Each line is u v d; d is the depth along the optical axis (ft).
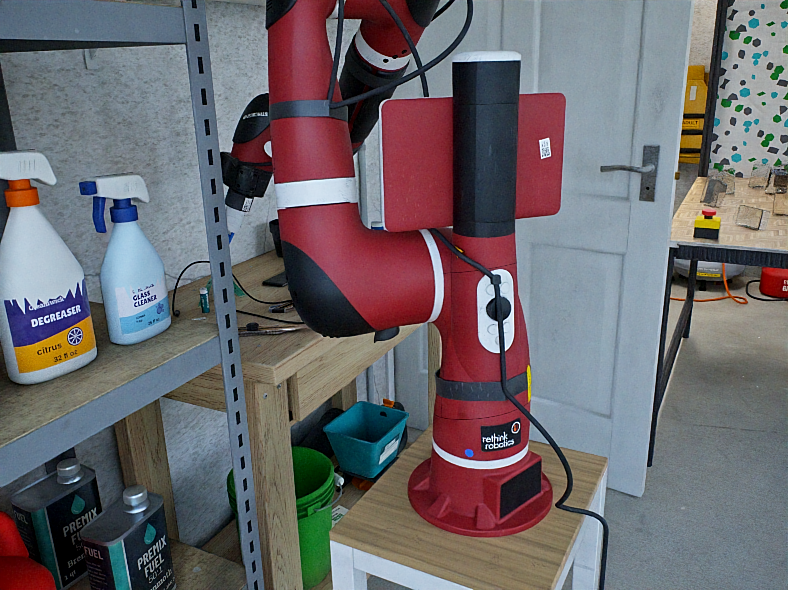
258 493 3.992
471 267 2.846
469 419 2.983
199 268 5.118
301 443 6.302
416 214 2.848
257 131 3.967
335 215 2.840
